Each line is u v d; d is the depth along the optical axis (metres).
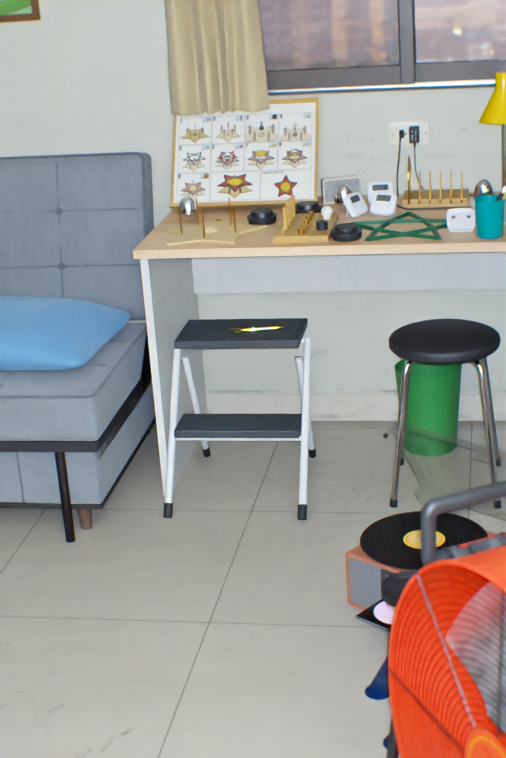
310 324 4.193
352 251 3.457
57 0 3.964
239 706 2.812
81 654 3.050
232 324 3.802
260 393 4.305
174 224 3.807
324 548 3.463
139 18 3.942
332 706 2.789
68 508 3.553
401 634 2.093
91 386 3.464
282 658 2.978
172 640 3.082
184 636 3.095
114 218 3.929
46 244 3.975
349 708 2.778
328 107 3.943
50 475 3.566
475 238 3.436
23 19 3.983
